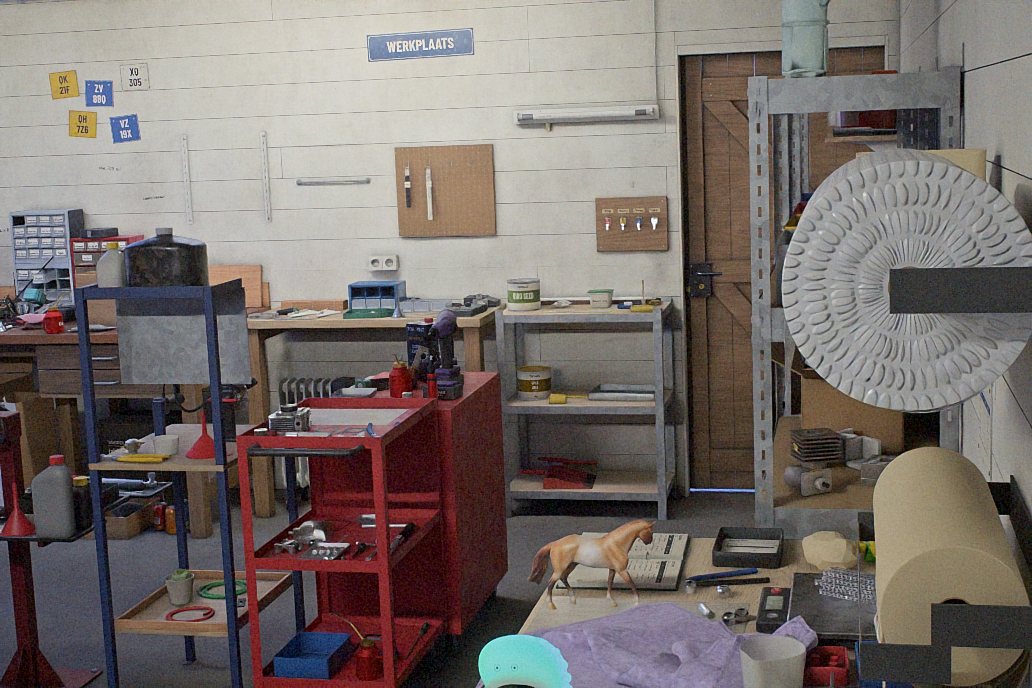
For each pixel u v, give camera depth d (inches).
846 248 57.87
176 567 234.73
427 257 268.47
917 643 59.87
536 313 251.15
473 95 262.02
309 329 275.59
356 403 184.91
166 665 191.88
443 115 263.75
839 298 58.22
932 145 142.61
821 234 57.99
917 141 176.73
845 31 246.71
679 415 262.90
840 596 96.40
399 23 262.90
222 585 186.51
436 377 186.25
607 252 261.17
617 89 256.37
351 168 268.97
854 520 114.39
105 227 281.34
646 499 250.78
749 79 110.87
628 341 262.83
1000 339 57.14
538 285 254.86
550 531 246.56
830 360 58.67
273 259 274.98
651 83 254.95
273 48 268.67
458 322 248.53
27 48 279.13
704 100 256.62
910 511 65.60
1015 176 74.68
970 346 57.42
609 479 260.68
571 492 253.46
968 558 58.90
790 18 126.34
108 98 277.05
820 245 58.06
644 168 257.48
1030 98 68.21
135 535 254.32
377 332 272.78
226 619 173.54
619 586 103.97
